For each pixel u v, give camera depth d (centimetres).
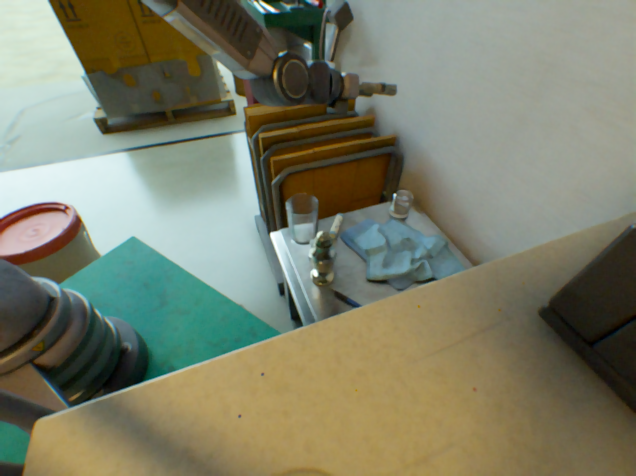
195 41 30.4
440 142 85.8
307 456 16.5
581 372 19.7
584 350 18.9
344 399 18.5
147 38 193.7
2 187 177.9
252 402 18.3
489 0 61.8
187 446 16.7
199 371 19.5
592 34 47.7
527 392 18.8
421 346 20.8
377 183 107.4
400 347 20.7
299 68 34.7
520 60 59.2
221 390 18.7
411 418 17.8
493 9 61.6
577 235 28.4
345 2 36.1
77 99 265.3
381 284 71.0
